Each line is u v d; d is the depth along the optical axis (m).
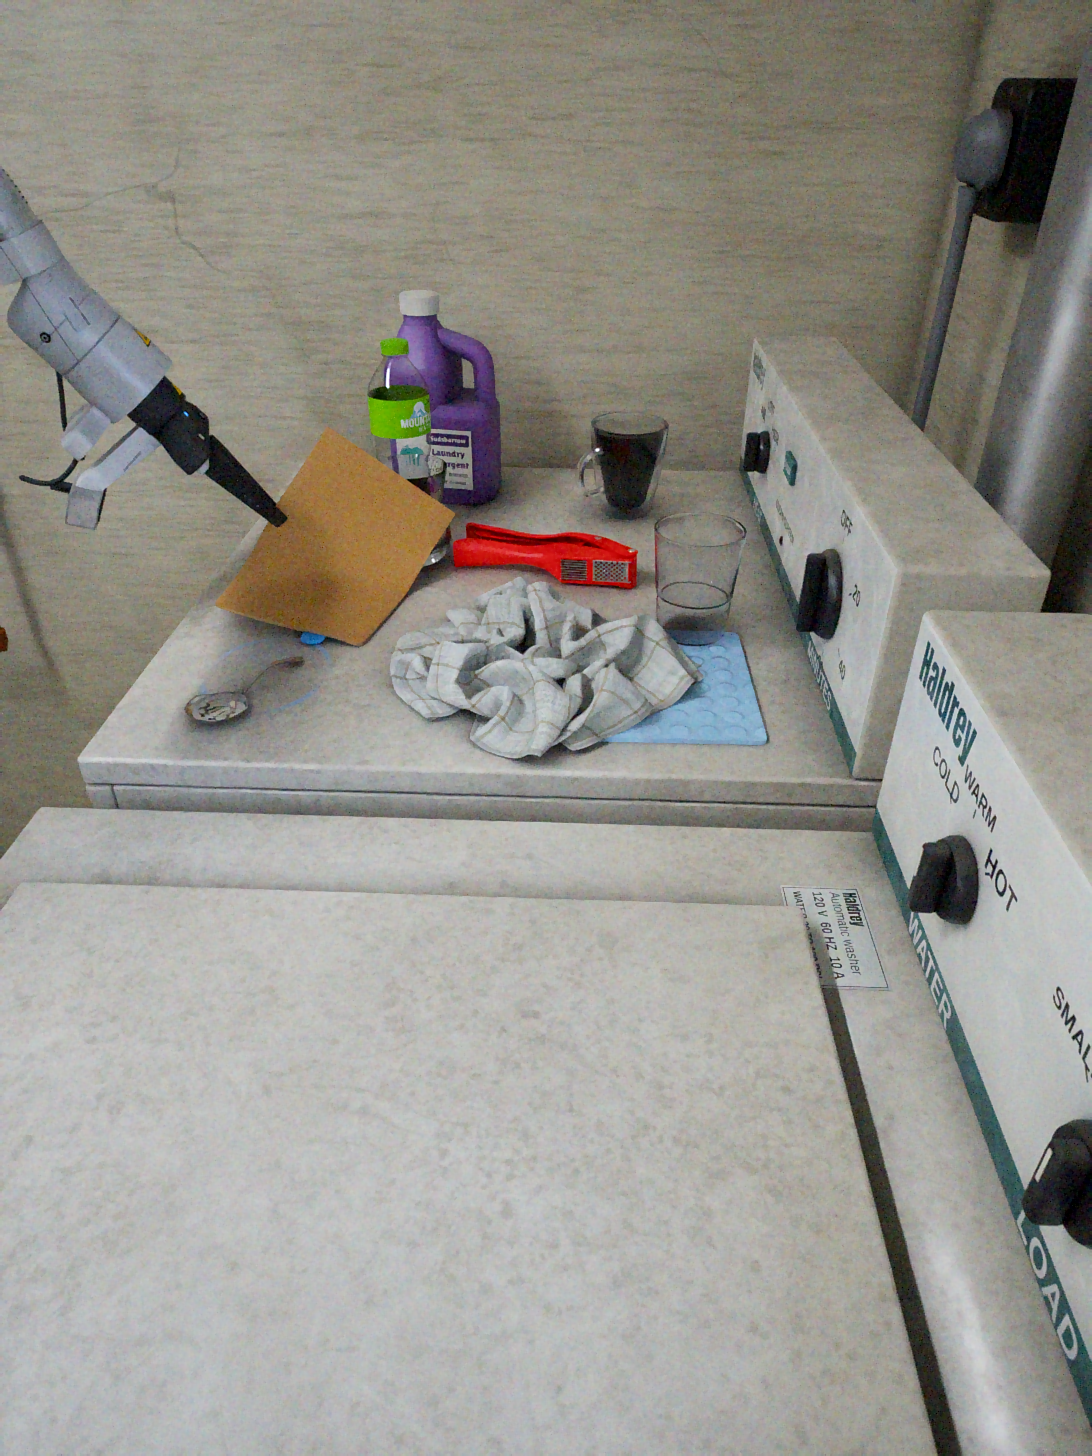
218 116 1.180
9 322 0.781
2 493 1.455
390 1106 0.470
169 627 1.569
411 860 0.648
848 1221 0.425
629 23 1.114
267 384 1.352
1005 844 0.462
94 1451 0.352
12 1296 0.396
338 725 0.781
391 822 0.681
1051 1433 0.376
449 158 1.195
